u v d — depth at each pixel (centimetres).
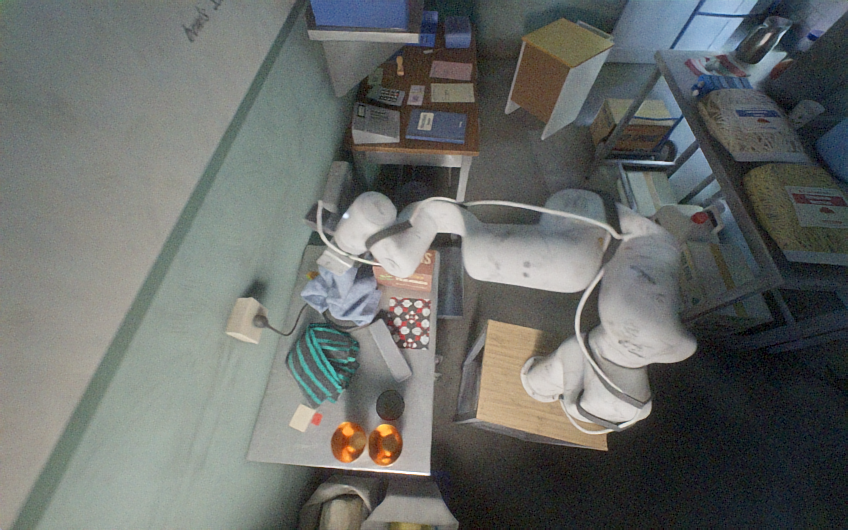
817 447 145.1
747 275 148.6
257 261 75.3
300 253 99.6
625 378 48.4
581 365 60.7
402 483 128.1
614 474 140.5
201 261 57.0
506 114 259.9
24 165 31.7
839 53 110.1
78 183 36.6
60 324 35.7
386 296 94.0
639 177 208.7
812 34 129.7
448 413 152.6
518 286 184.9
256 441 75.9
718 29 266.1
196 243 55.5
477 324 174.0
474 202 45.7
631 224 40.1
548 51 201.2
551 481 139.3
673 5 253.7
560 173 228.0
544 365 75.6
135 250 44.2
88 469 39.6
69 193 35.8
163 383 50.2
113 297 41.5
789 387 157.6
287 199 88.8
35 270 33.1
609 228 36.7
